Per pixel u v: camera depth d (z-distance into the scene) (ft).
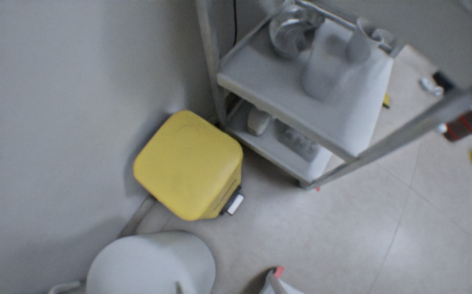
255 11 2.022
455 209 2.423
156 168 1.446
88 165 1.213
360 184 2.640
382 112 3.086
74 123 0.957
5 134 0.592
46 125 0.791
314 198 2.581
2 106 0.534
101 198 1.512
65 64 0.736
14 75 0.532
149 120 1.604
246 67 1.586
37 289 1.085
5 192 0.672
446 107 0.548
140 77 1.251
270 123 2.482
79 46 0.752
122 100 1.219
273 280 1.730
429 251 2.214
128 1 0.832
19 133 0.661
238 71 1.570
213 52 1.269
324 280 2.185
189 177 1.426
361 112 1.448
